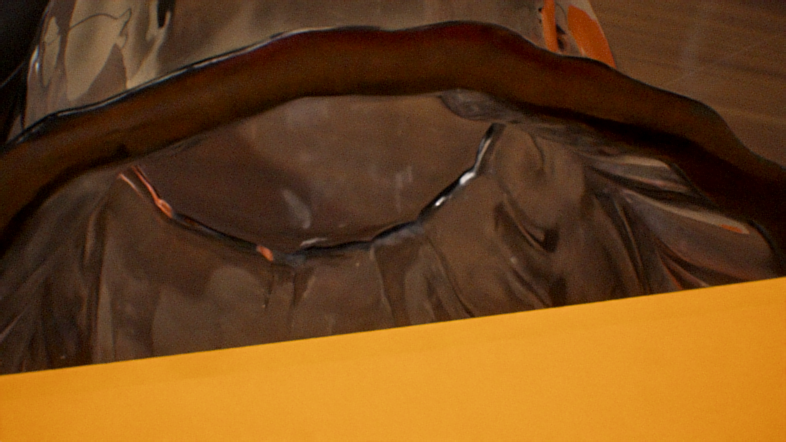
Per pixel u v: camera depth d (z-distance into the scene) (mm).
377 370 63
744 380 59
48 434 61
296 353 67
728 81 473
